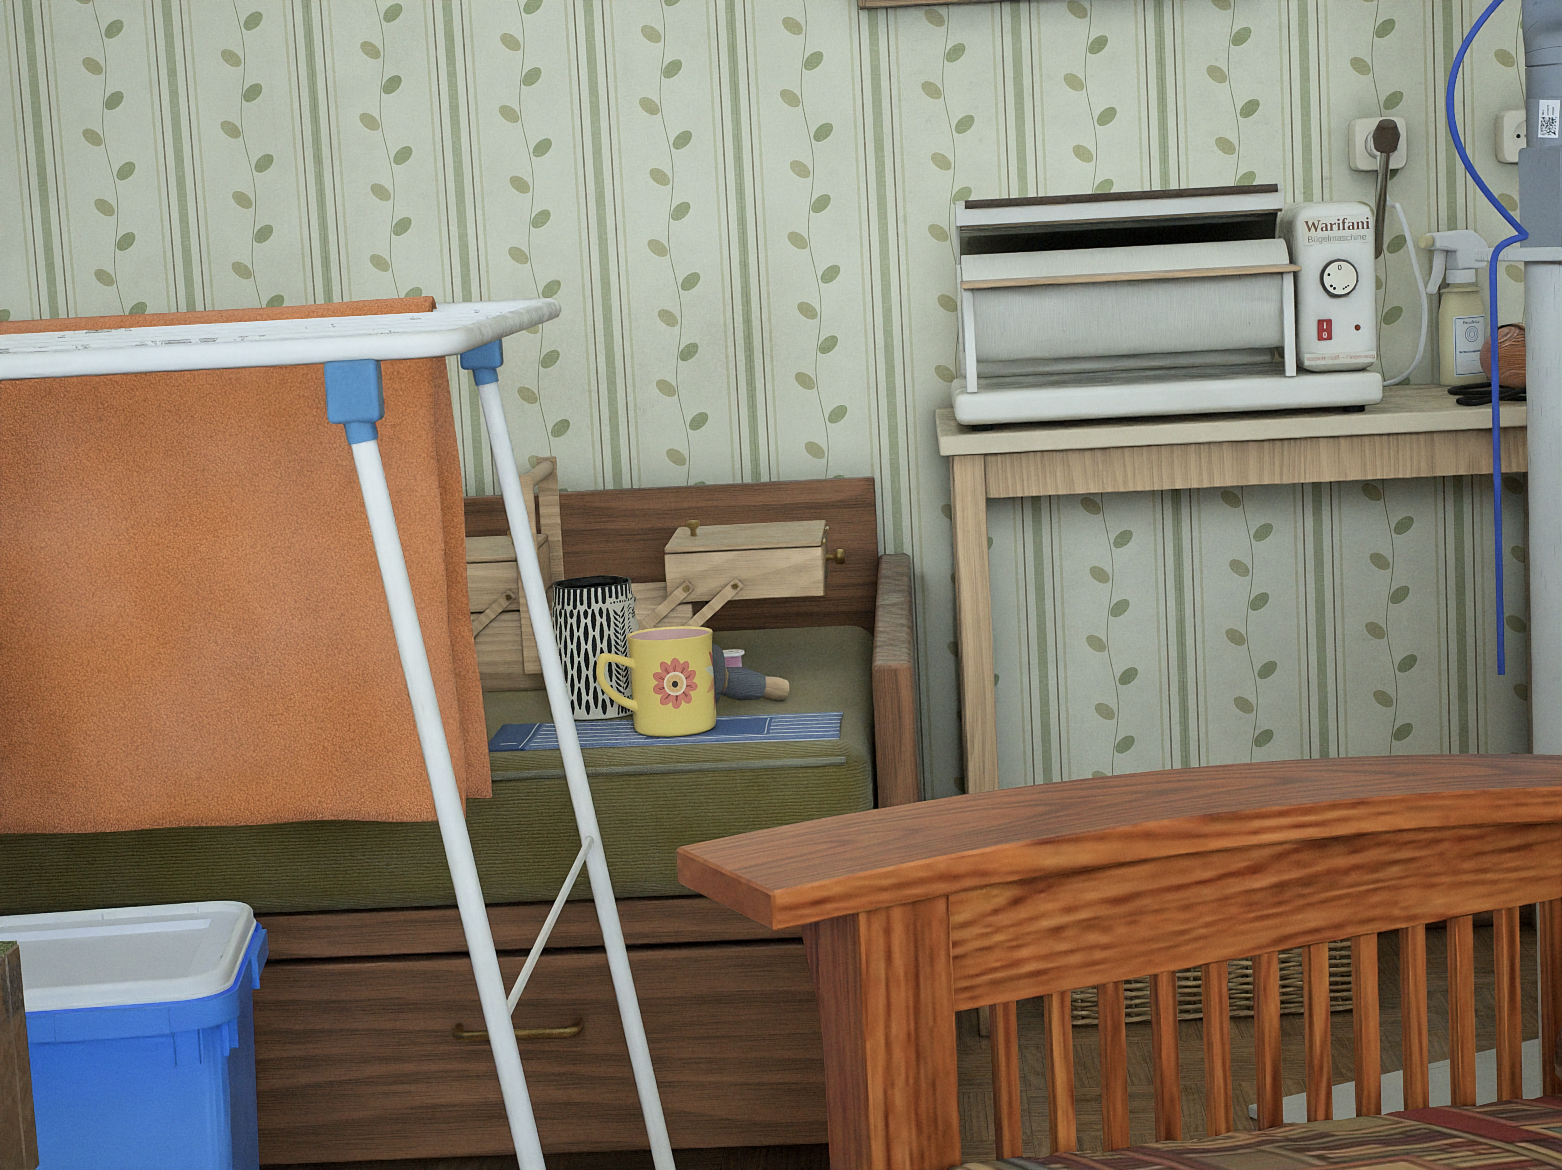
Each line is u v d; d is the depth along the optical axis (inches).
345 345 67.41
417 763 86.89
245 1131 106.92
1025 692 145.61
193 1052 100.69
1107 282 128.90
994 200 129.00
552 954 113.46
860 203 142.61
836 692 123.41
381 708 86.75
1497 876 69.92
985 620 129.10
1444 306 139.49
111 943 108.51
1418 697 144.80
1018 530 144.50
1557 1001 71.39
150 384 85.52
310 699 86.91
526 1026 113.69
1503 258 109.42
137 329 83.65
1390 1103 117.79
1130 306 128.82
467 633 88.24
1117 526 144.26
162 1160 101.21
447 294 144.09
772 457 144.52
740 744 112.88
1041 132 141.76
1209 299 128.61
